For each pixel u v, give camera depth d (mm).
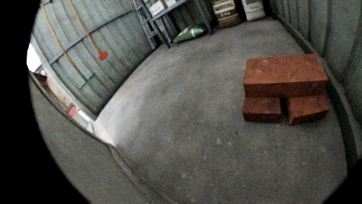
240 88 390
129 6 1217
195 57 754
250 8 812
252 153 204
